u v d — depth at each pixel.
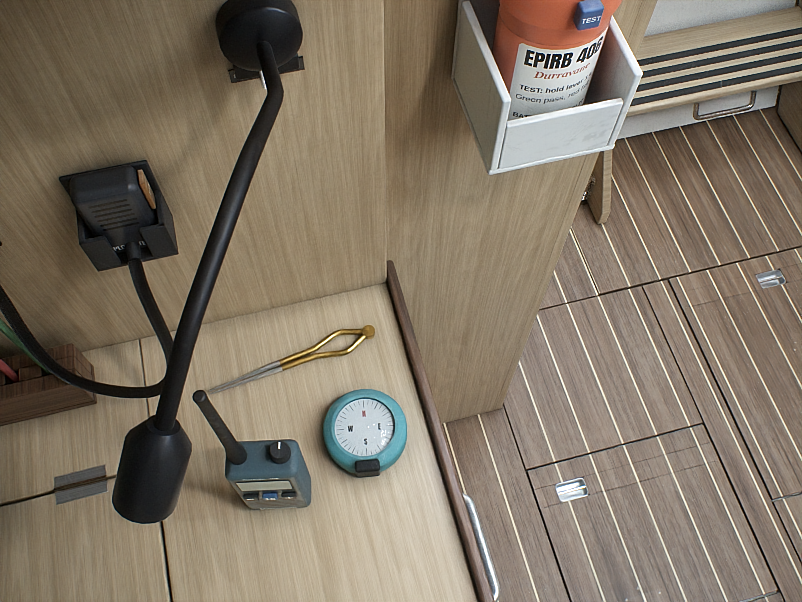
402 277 1.009
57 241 0.654
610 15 0.546
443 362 1.319
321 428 0.799
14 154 0.554
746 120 2.006
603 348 1.715
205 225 0.689
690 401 1.663
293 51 0.510
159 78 0.527
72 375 0.730
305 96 0.579
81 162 0.579
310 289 0.842
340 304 0.863
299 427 0.800
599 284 1.787
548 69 0.577
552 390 1.670
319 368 0.829
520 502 1.563
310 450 0.789
